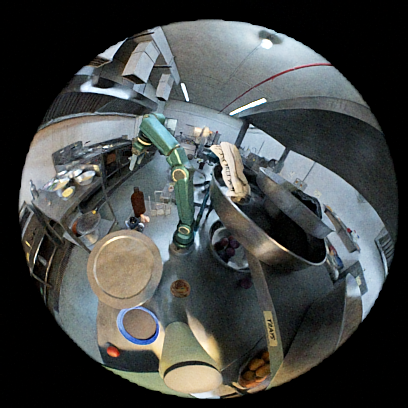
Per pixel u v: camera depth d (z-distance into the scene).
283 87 0.876
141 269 0.268
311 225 0.191
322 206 1.517
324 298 0.079
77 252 0.599
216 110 4.799
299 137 0.230
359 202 0.594
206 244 0.607
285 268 0.161
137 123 2.561
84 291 0.366
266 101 1.866
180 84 2.061
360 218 0.562
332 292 0.070
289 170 2.545
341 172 0.169
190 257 0.511
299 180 2.115
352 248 0.634
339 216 1.073
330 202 1.316
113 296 0.157
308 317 0.069
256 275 0.180
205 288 0.406
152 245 0.343
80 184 0.501
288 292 0.135
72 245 0.622
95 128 1.013
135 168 2.668
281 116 0.177
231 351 0.164
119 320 0.149
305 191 2.011
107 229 1.003
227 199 0.188
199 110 4.722
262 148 3.857
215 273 0.481
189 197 0.307
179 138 3.668
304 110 0.090
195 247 0.568
